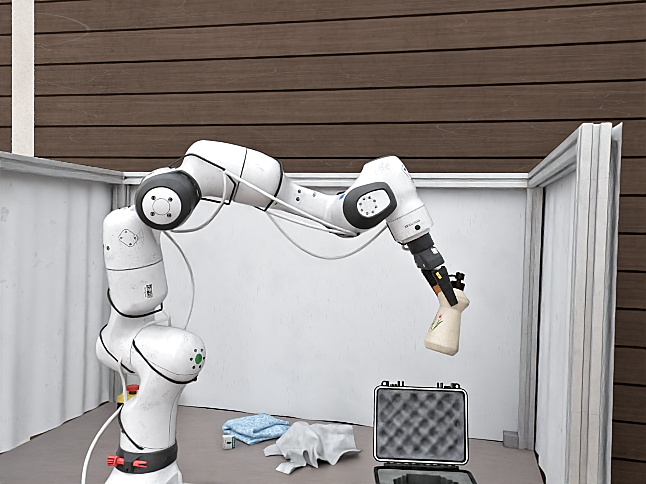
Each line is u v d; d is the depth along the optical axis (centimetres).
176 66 198.8
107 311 196.1
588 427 87.1
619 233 170.1
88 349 186.8
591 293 87.2
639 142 168.4
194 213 192.9
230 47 194.4
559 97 172.7
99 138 205.8
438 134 180.5
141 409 116.0
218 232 190.6
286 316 185.4
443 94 179.8
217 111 196.0
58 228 170.6
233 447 158.5
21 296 157.8
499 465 152.4
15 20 211.8
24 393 160.8
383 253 177.5
